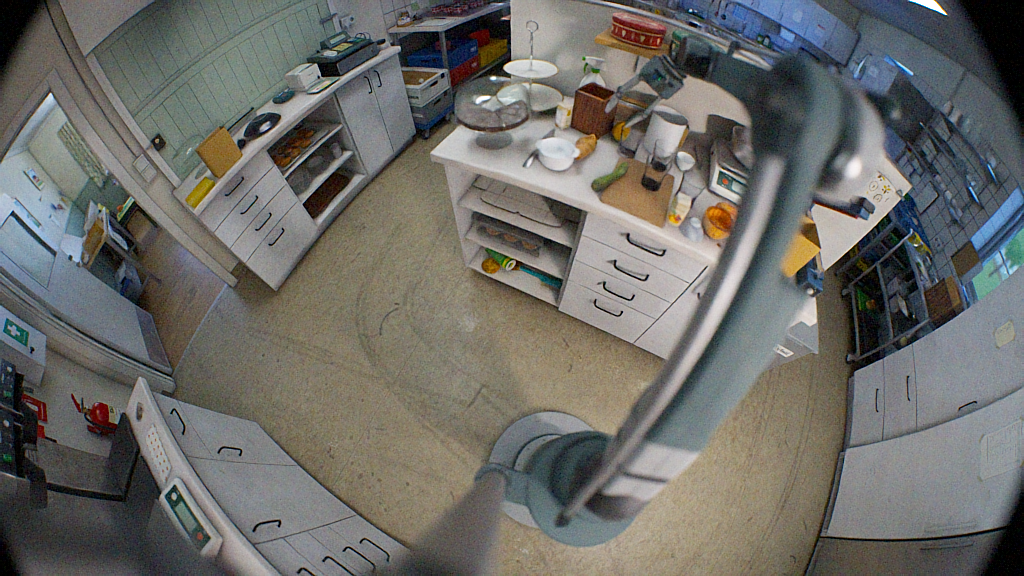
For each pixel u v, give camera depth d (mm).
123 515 333
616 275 1121
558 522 432
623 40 693
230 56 979
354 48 1385
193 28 651
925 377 592
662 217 820
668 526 1163
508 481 648
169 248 2128
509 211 1232
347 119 1643
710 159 942
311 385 1529
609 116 934
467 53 2366
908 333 813
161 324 1723
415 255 1879
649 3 2871
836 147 130
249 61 1115
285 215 1575
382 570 81
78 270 849
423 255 1877
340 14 1463
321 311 1729
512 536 1200
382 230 1981
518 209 1228
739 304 237
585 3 744
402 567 85
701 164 929
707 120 907
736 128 802
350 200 2124
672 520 1175
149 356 1338
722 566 1007
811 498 1068
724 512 1151
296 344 1637
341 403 1488
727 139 917
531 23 902
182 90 832
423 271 1826
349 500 1265
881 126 96
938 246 716
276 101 1345
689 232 781
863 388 1140
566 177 897
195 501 475
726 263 187
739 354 256
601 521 512
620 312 1299
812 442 1230
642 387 1490
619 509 418
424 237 1938
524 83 1120
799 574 841
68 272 711
